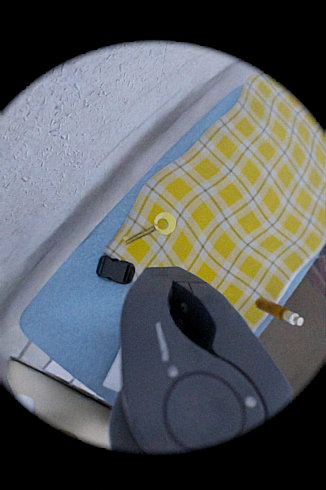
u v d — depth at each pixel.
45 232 0.266
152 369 0.062
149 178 0.278
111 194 0.389
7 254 0.215
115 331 0.275
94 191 0.307
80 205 0.302
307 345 1.258
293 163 0.299
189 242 0.283
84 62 0.106
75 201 0.276
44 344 0.266
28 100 0.098
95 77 0.128
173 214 0.280
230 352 0.070
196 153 0.282
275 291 0.297
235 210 0.289
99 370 0.274
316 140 0.305
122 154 0.286
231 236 0.289
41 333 0.265
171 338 0.075
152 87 0.202
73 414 0.238
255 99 0.291
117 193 0.418
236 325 0.082
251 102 0.290
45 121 0.126
